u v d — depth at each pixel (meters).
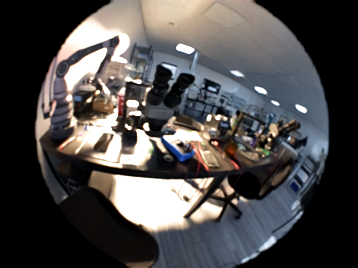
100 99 0.731
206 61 4.095
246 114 0.910
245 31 1.112
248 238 0.516
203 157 0.543
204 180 1.317
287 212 0.696
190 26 1.607
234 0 0.419
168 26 1.747
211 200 1.026
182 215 0.793
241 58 2.413
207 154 0.573
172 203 0.898
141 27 1.624
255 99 6.907
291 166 0.416
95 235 0.149
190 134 0.767
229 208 0.936
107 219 0.258
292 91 2.223
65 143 0.260
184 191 1.080
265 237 0.441
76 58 0.231
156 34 2.291
